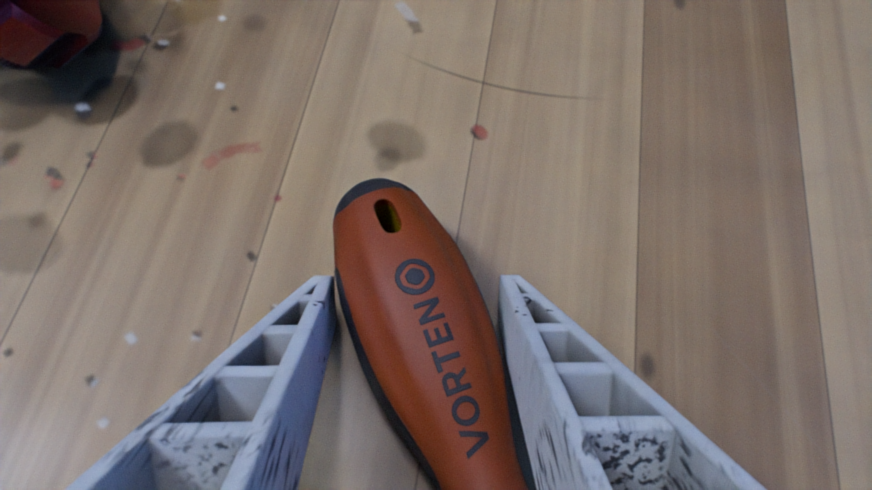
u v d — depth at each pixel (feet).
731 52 0.599
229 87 0.525
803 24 0.625
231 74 0.531
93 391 0.412
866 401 0.463
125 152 0.489
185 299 0.444
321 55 0.549
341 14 0.572
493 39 0.577
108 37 0.534
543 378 0.284
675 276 0.491
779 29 0.619
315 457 0.408
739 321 0.480
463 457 0.349
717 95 0.575
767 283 0.496
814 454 0.442
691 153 0.544
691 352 0.465
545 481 0.276
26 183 0.470
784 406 0.455
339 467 0.407
